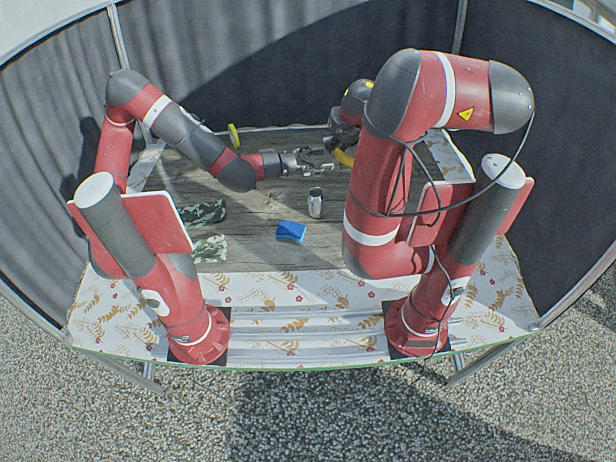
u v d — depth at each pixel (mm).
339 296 983
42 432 1107
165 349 852
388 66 321
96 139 1136
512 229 1069
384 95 333
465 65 299
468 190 467
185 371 1616
